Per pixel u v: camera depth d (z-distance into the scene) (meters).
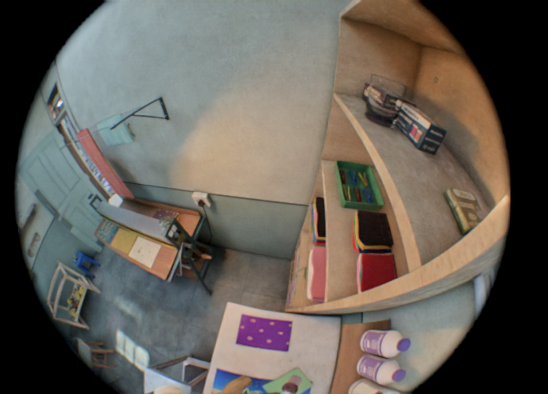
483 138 0.098
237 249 1.878
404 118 0.238
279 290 1.546
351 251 0.390
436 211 0.118
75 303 0.856
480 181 0.122
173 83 0.542
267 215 1.167
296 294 0.859
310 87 0.491
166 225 0.835
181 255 1.025
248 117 0.636
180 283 1.594
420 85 0.286
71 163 1.197
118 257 1.750
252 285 1.599
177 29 0.351
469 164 0.155
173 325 1.233
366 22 0.224
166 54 0.434
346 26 0.266
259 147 0.744
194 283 1.605
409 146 0.214
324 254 0.639
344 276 0.346
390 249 0.354
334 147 0.613
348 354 0.290
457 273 0.053
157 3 0.233
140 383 0.559
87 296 1.183
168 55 0.439
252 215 1.208
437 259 0.068
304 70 0.448
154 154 0.910
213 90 0.561
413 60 0.253
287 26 0.336
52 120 0.708
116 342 0.873
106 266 1.615
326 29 0.315
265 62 0.451
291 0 0.256
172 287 1.551
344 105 0.348
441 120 0.235
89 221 1.589
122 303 1.290
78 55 0.285
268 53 0.423
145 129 0.759
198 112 0.649
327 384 0.416
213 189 1.063
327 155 0.650
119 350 0.806
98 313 1.069
